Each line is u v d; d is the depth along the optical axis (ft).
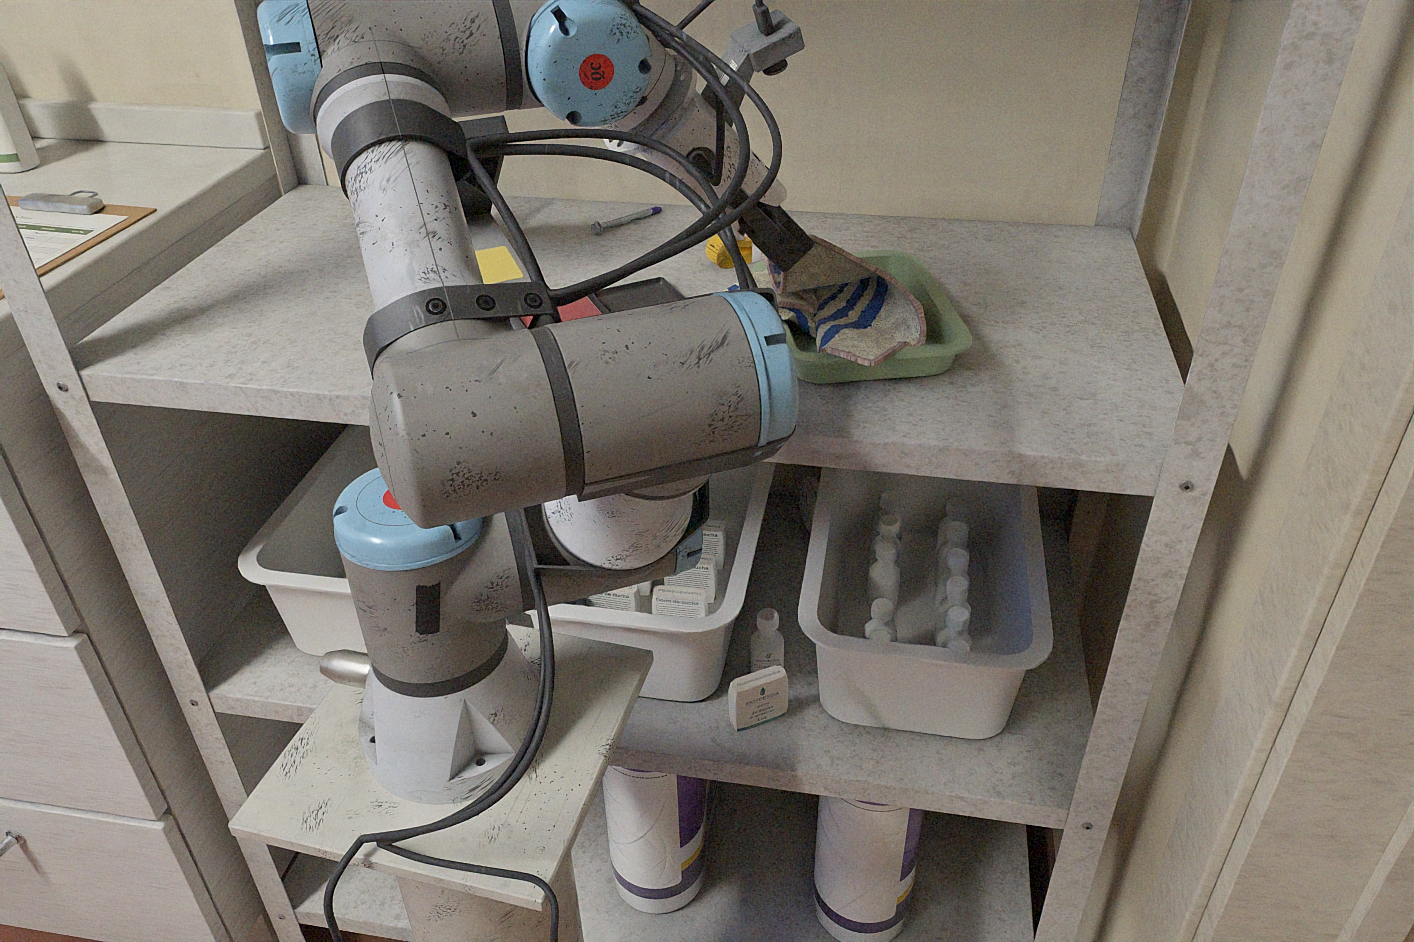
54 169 3.662
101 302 3.105
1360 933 2.359
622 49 1.737
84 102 3.849
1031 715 3.310
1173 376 2.659
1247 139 2.780
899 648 3.004
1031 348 2.790
